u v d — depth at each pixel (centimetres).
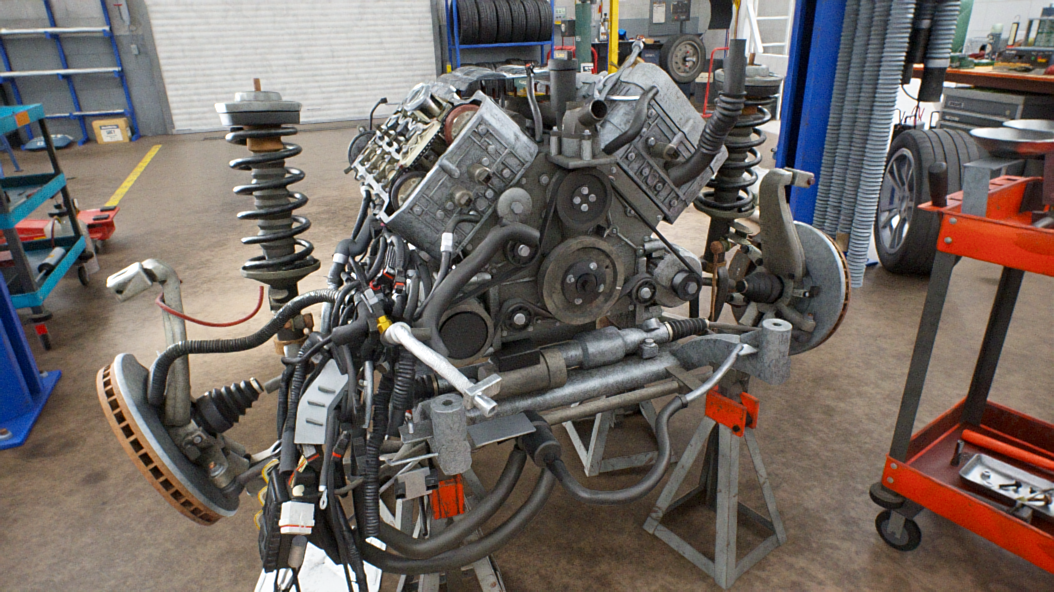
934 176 118.7
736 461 140.0
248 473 121.5
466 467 103.8
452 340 116.5
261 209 123.1
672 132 127.0
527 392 131.9
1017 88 352.7
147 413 114.1
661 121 125.1
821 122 294.6
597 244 121.4
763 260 180.8
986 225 114.4
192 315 289.1
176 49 806.2
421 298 124.2
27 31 721.6
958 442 146.9
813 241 173.6
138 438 109.3
